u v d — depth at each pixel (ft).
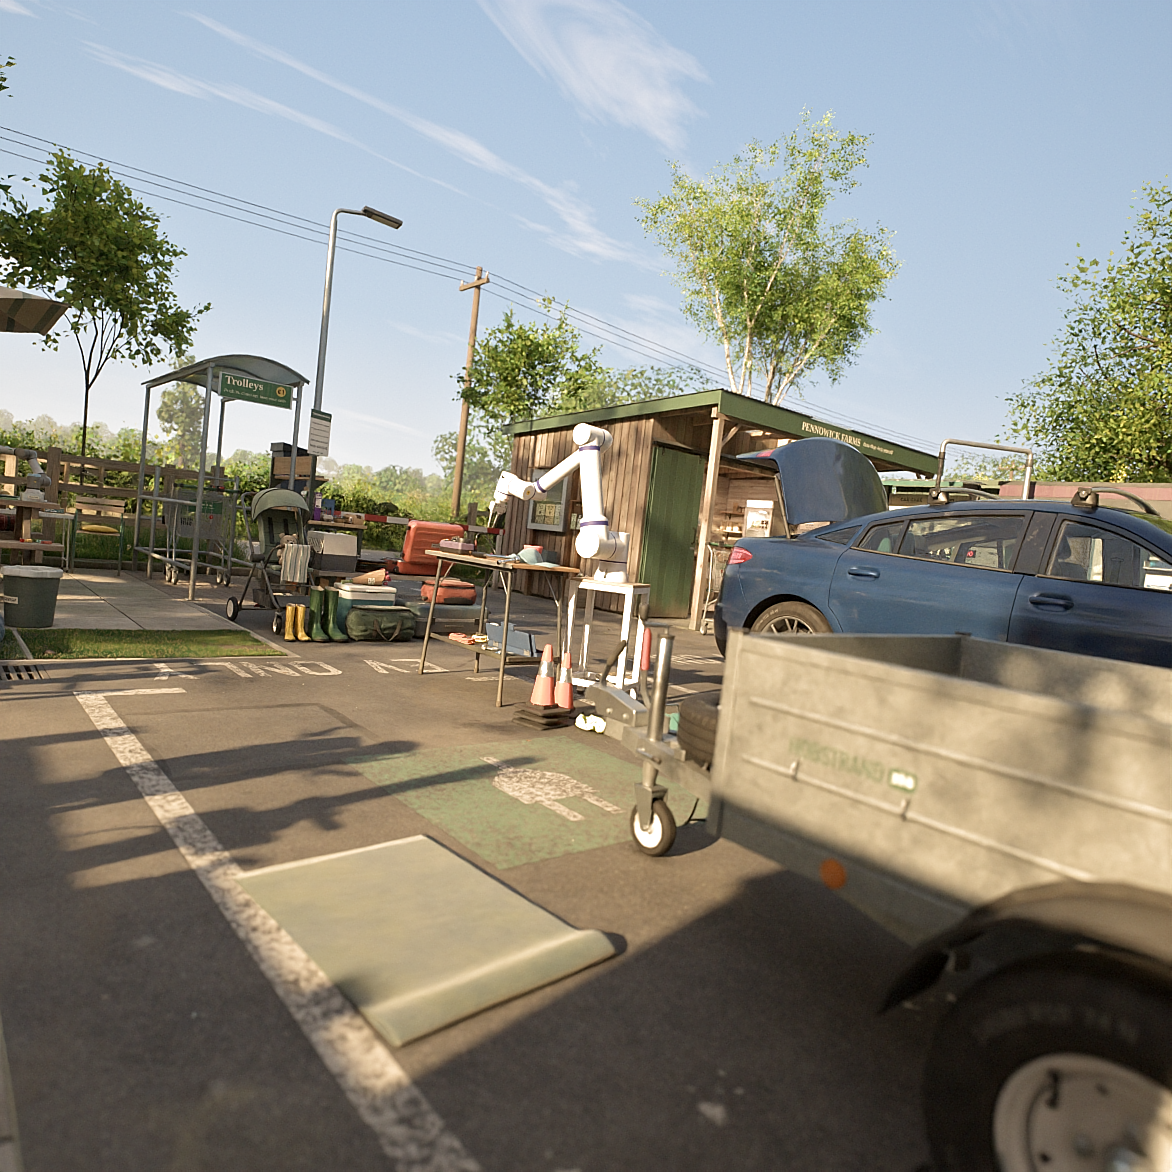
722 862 7.926
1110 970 3.182
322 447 29.983
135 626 17.879
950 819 4.228
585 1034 4.938
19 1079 4.060
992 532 18.367
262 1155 3.753
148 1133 3.808
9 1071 4.107
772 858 5.072
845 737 4.722
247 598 25.302
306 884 6.486
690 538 34.548
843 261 58.658
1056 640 12.838
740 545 18.343
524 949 5.821
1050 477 52.908
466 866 7.153
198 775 8.768
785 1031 5.197
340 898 6.319
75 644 14.999
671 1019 5.193
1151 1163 3.108
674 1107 4.378
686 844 8.305
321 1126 3.970
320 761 9.726
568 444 37.003
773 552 17.381
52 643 14.867
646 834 7.964
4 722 9.899
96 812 7.482
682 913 6.722
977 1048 3.413
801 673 4.975
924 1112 3.607
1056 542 13.535
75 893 5.963
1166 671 6.302
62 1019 4.550
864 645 6.415
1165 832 3.509
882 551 16.526
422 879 6.811
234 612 20.030
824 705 4.840
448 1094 4.289
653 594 33.465
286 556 19.222
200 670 14.078
